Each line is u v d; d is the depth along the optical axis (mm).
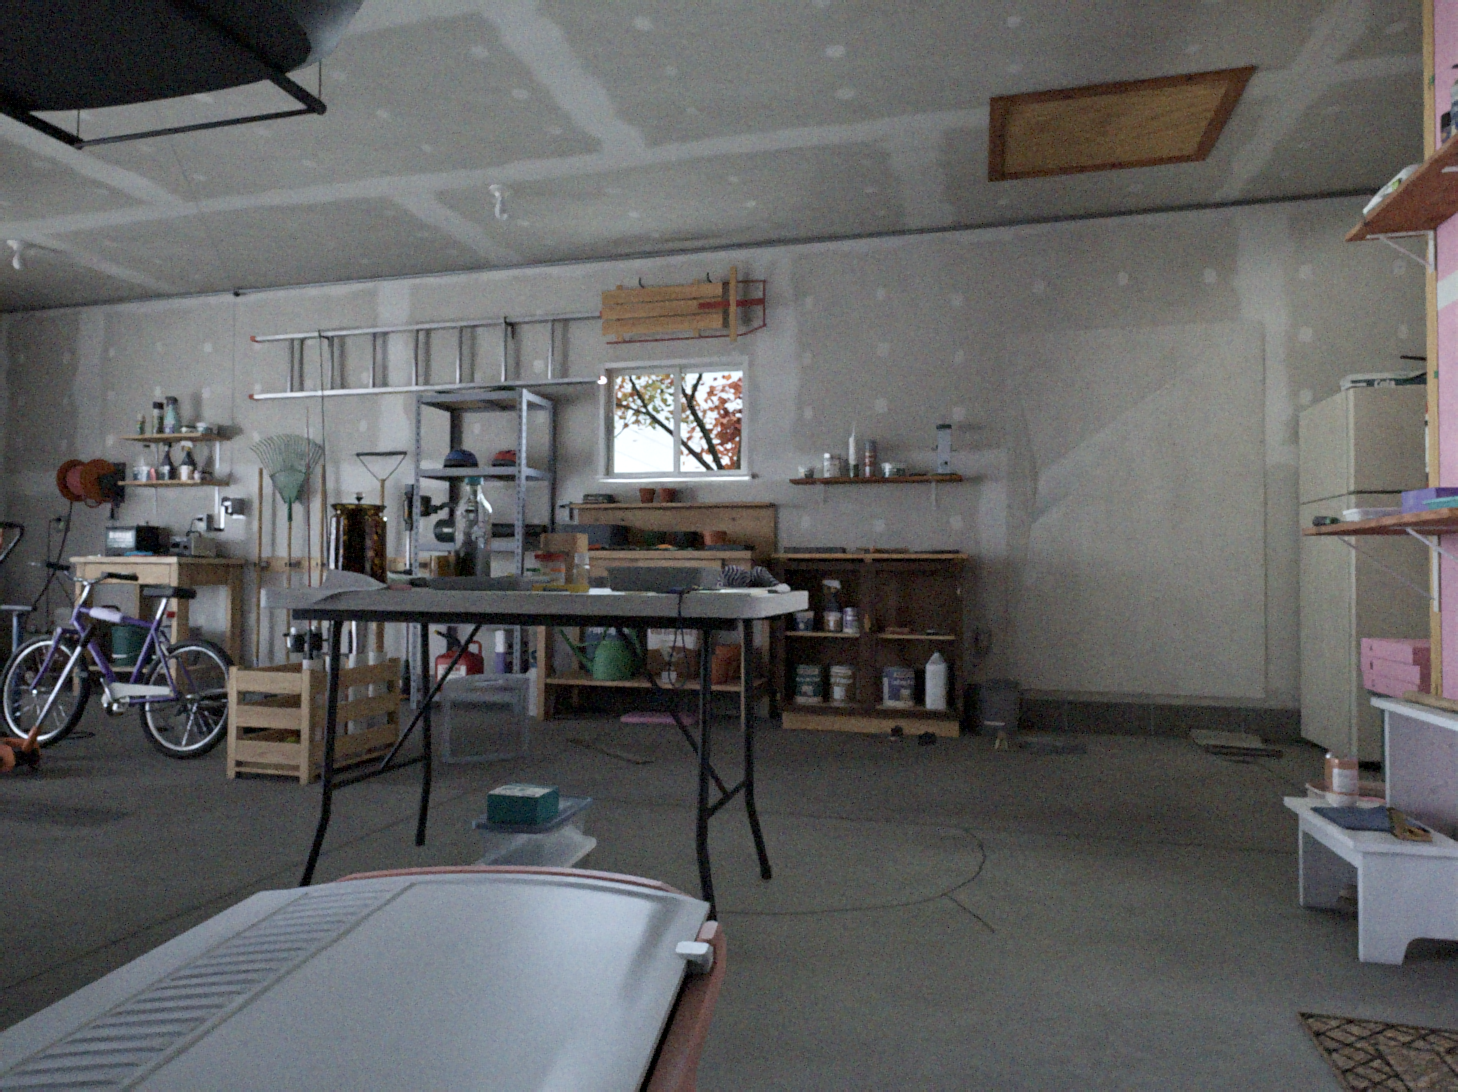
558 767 3766
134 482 6087
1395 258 4436
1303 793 3414
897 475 4892
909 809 3134
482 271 5666
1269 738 4517
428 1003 404
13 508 6670
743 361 5271
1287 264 4557
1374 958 1907
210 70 2389
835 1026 1622
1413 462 3788
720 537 5058
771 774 3666
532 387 5614
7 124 3908
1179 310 4679
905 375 5030
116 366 6459
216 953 479
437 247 5347
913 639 4865
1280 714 4507
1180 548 4641
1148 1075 1470
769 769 3760
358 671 3703
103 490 6241
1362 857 1917
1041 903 2241
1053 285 4842
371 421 5905
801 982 1796
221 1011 404
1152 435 4690
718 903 2223
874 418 5067
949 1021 1643
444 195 4608
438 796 3263
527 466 5608
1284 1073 1479
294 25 2189
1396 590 3791
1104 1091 1423
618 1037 390
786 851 2646
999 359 4903
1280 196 4540
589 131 3928
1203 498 4620
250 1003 410
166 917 2106
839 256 5143
